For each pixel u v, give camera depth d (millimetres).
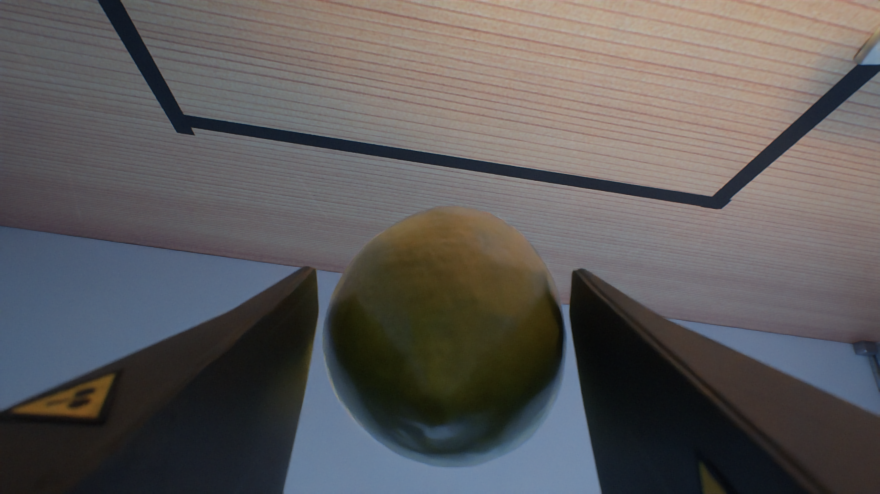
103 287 641
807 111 329
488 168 427
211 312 639
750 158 377
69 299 630
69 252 660
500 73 330
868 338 681
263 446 78
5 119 443
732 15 274
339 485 557
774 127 346
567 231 509
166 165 482
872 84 304
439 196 477
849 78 302
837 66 295
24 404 51
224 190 513
